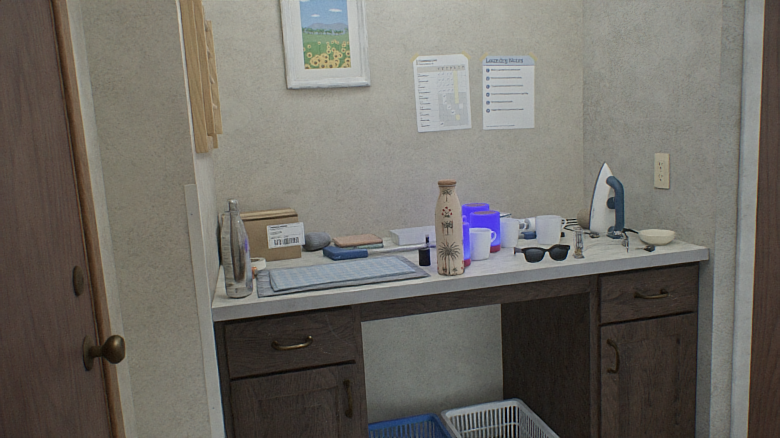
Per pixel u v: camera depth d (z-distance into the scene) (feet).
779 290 5.901
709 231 5.693
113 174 4.332
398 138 7.135
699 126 5.695
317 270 5.591
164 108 4.349
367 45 6.844
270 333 4.882
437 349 7.639
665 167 6.189
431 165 7.278
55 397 2.970
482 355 7.800
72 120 3.588
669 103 6.070
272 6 6.597
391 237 6.940
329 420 5.124
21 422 2.545
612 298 5.593
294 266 5.971
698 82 5.656
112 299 4.263
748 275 5.723
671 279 5.717
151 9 4.238
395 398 7.598
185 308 4.583
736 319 5.774
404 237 6.681
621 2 6.678
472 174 7.417
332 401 5.115
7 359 2.467
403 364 7.558
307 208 6.999
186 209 4.478
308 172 6.943
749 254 5.691
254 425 4.959
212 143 6.068
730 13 5.331
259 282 5.331
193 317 4.607
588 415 5.832
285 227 6.258
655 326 5.750
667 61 6.042
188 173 4.451
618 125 6.939
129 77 4.267
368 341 7.406
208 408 4.733
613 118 7.021
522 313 7.115
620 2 6.695
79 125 3.678
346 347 5.051
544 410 6.773
